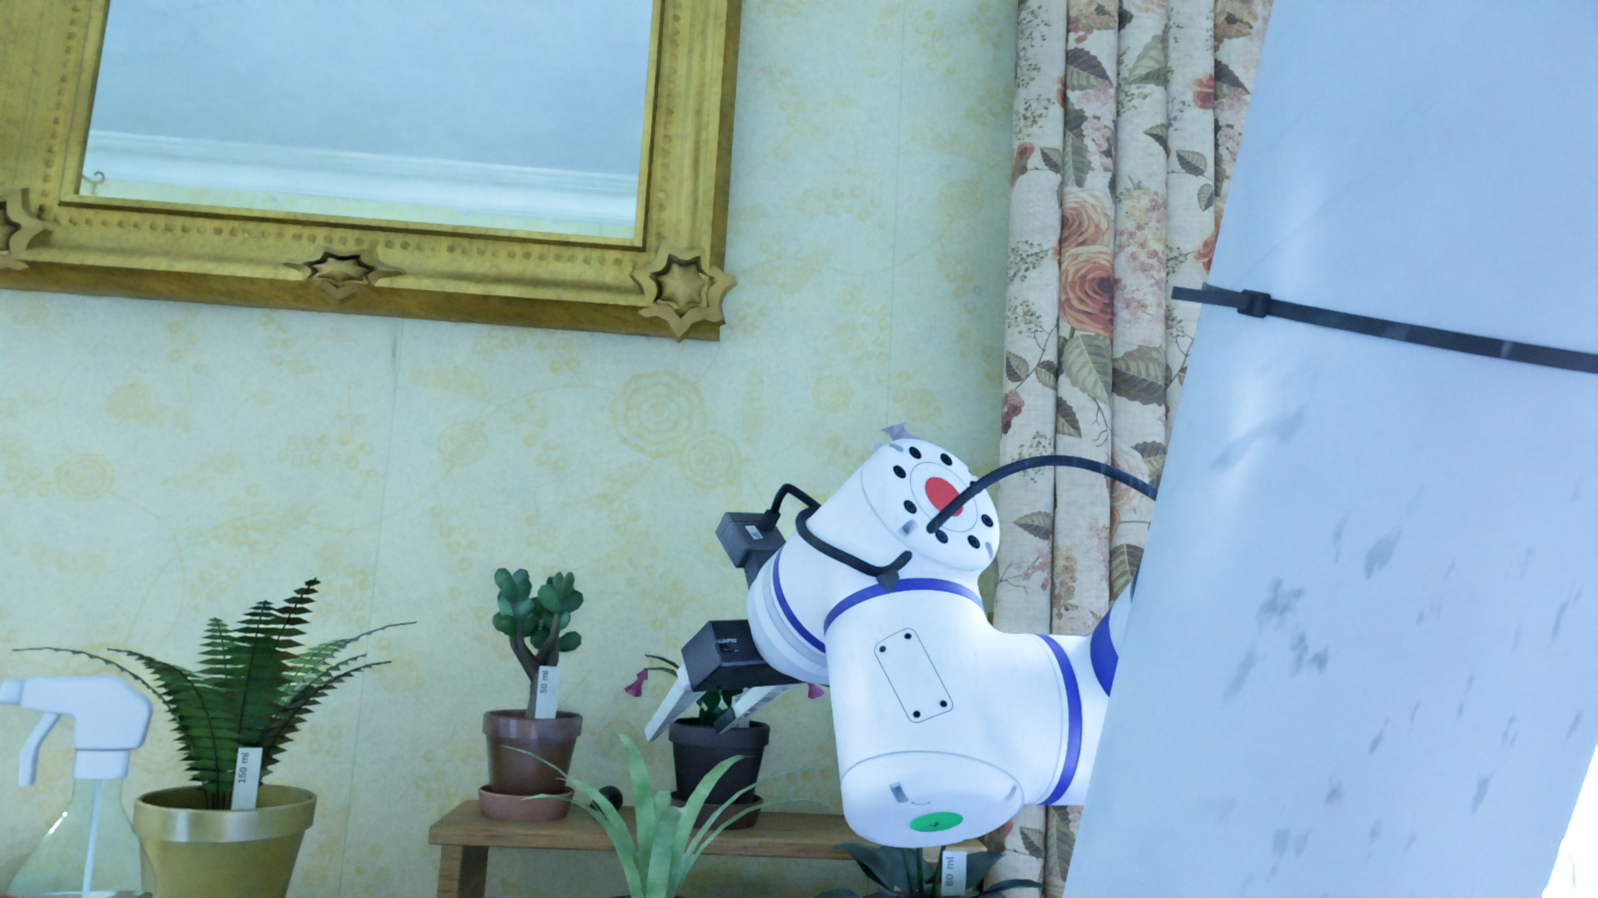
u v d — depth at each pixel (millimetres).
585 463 1170
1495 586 237
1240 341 268
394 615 1129
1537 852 259
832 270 1225
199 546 1123
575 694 1133
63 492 1119
